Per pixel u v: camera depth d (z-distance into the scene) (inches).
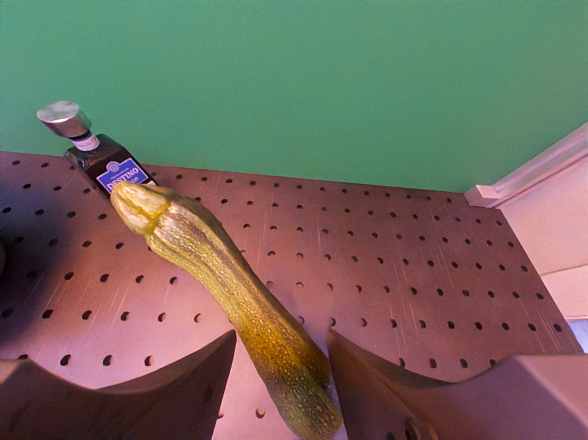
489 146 14.98
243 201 16.39
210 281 4.26
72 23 9.43
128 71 11.11
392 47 10.00
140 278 13.07
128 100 12.48
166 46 10.12
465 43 9.82
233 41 9.90
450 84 11.40
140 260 13.24
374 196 18.24
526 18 9.03
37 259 12.57
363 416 2.98
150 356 11.21
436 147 15.13
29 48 10.28
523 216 24.89
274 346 4.20
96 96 12.30
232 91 11.92
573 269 20.04
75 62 10.78
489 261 16.25
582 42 9.71
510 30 9.38
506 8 8.77
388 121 13.40
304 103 12.46
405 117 13.13
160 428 2.10
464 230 17.50
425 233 16.88
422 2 8.65
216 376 3.67
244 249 14.41
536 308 14.73
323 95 12.03
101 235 13.75
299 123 13.63
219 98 12.28
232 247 4.57
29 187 15.22
